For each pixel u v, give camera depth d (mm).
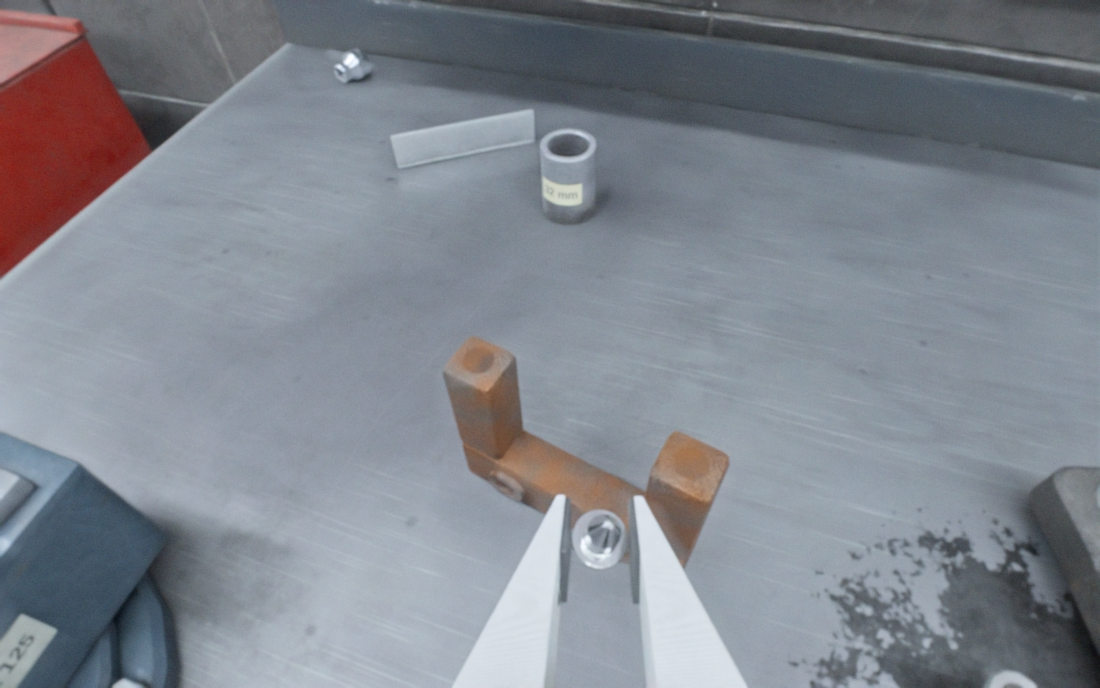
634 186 517
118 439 375
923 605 302
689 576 315
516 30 601
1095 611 274
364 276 459
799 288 439
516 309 434
